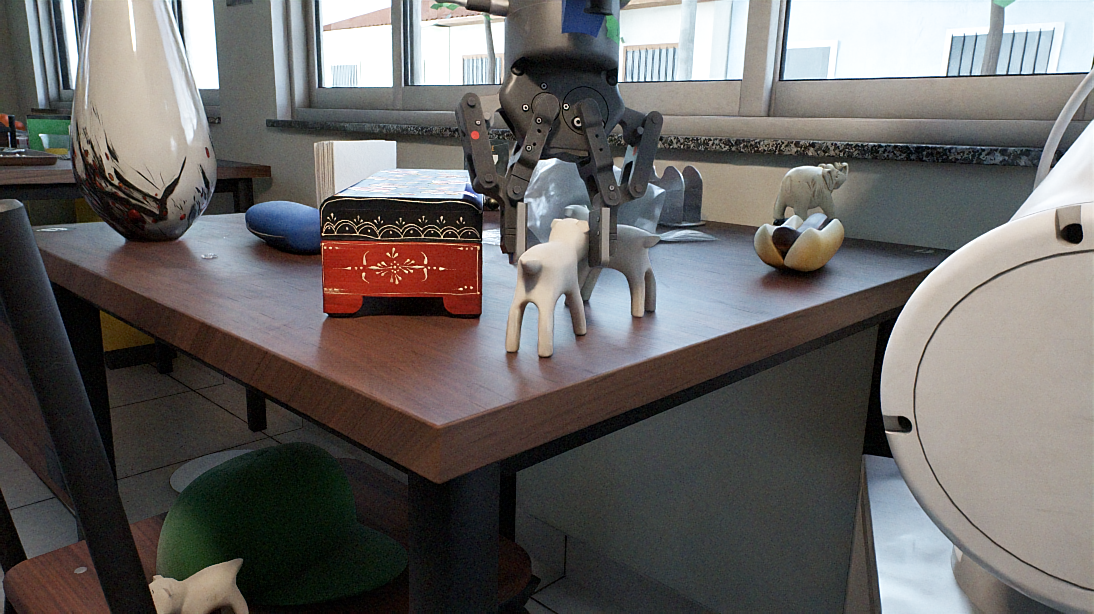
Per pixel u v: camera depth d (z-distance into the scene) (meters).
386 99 1.906
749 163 1.162
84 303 0.910
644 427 1.379
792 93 1.184
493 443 0.389
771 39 1.167
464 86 1.649
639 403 0.475
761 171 1.151
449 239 0.540
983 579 0.509
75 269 0.714
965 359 0.309
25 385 0.440
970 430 0.311
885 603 0.514
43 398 0.404
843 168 0.969
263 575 0.712
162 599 0.607
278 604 0.704
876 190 1.039
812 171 0.928
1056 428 0.291
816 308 0.632
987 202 0.950
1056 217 0.285
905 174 1.011
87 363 0.924
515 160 0.494
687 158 1.236
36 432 0.463
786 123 1.155
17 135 3.332
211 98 2.577
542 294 0.465
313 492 0.742
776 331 0.588
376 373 0.432
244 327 0.518
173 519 0.735
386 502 0.905
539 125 0.488
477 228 0.540
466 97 0.481
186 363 2.830
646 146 0.513
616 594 1.477
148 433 2.213
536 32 0.477
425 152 1.701
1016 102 0.984
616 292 0.655
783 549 1.218
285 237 0.781
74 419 0.411
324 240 0.534
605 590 1.496
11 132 3.089
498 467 0.446
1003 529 0.309
